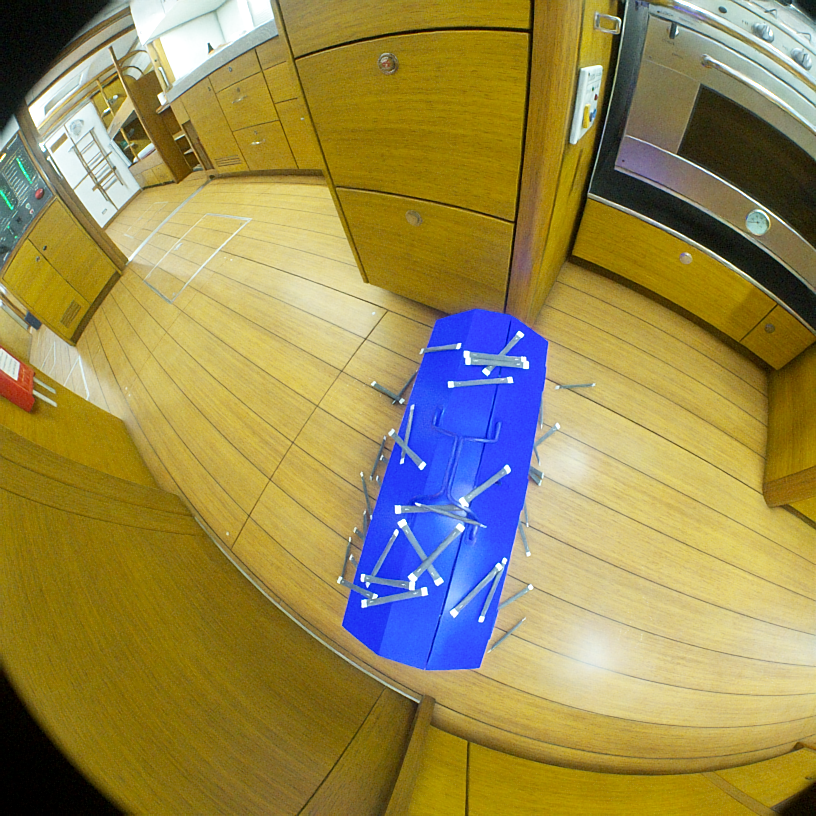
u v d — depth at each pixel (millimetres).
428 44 228
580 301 880
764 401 711
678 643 484
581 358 801
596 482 670
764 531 557
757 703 315
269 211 1242
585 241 799
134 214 1923
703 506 616
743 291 589
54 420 376
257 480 709
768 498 575
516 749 417
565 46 179
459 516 438
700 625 492
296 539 649
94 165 1374
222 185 1563
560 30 161
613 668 487
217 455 741
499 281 594
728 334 727
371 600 403
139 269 1269
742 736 266
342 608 583
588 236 778
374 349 844
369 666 526
